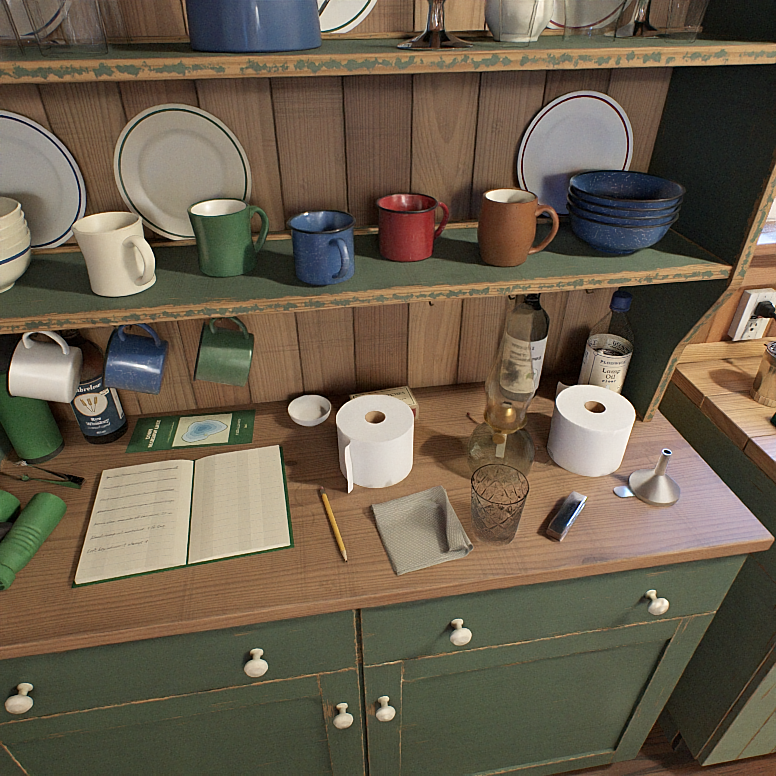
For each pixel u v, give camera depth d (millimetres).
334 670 915
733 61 667
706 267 827
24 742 904
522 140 926
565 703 1125
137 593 798
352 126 894
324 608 793
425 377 1193
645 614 962
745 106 782
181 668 842
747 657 1126
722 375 1237
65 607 780
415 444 1056
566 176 978
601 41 727
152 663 824
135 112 837
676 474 986
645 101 941
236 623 782
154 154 865
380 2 807
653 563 857
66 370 817
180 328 1043
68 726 884
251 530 877
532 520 902
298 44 635
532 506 927
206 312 744
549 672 1042
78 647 758
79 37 741
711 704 1250
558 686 1079
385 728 1050
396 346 1138
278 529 878
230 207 827
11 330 717
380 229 844
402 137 914
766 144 754
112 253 726
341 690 949
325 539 874
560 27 831
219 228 766
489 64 629
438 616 869
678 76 910
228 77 598
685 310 947
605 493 950
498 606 879
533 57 632
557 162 964
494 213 789
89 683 828
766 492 1037
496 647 948
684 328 954
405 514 906
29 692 818
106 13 766
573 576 843
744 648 1132
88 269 749
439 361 1175
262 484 959
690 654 1071
